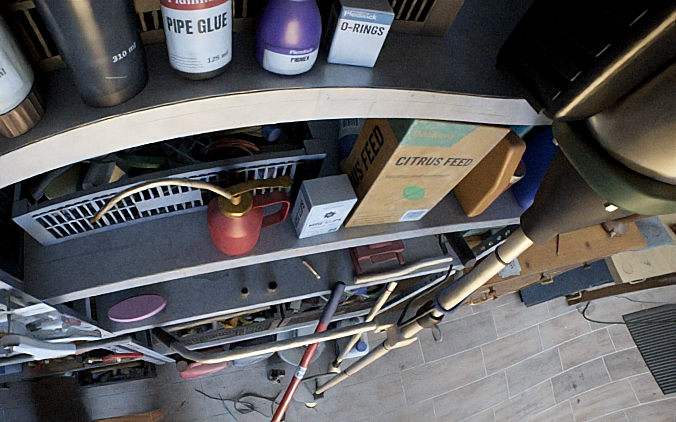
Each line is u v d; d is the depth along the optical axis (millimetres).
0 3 150
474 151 325
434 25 214
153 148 427
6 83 145
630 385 1816
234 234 436
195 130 223
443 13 204
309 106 218
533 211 287
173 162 428
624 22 142
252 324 1245
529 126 466
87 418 1696
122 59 161
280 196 436
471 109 227
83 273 488
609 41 148
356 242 528
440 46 223
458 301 489
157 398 1736
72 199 400
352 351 1605
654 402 1794
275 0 151
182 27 151
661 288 1998
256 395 1757
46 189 423
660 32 138
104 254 495
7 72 141
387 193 418
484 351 1840
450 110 229
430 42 223
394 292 1259
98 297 824
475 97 212
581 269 1385
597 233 1072
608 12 147
